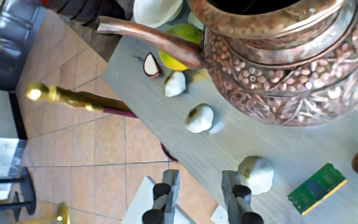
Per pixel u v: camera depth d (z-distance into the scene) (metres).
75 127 2.206
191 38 0.312
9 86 3.787
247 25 0.104
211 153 0.317
